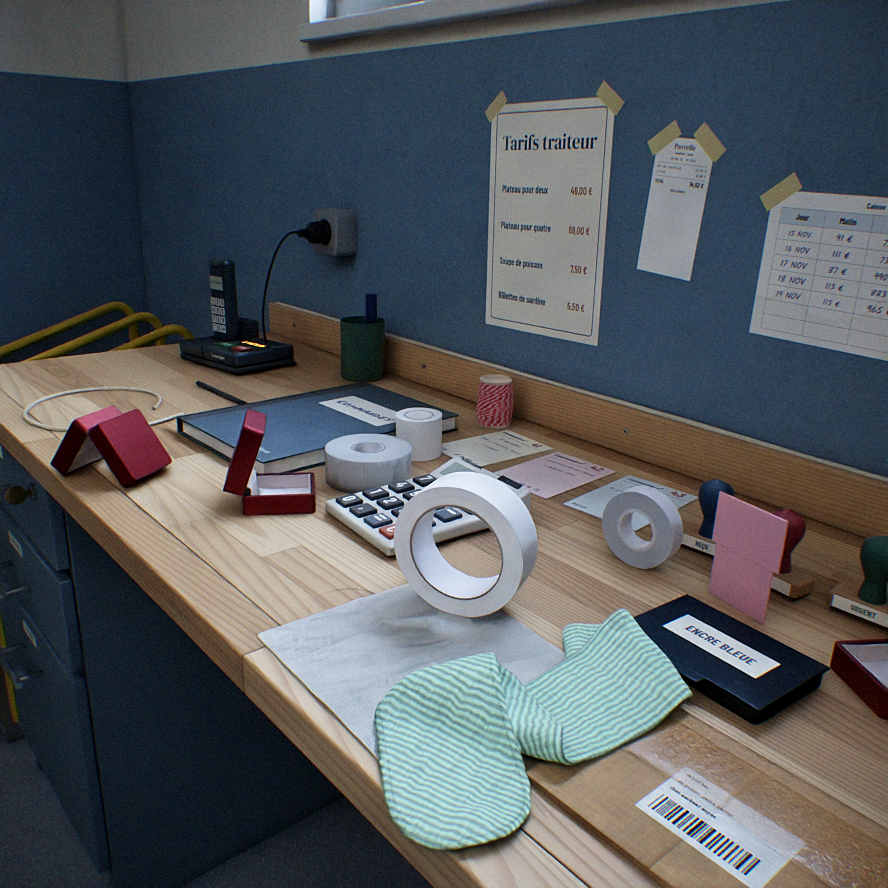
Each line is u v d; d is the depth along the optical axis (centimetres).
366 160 134.8
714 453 93.1
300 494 82.7
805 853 43.2
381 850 143.3
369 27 123.9
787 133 81.8
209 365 137.5
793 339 85.3
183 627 68.0
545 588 70.2
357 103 133.7
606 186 99.5
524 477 94.4
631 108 94.8
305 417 106.4
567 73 100.7
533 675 58.0
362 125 133.8
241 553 74.6
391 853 142.8
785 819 45.5
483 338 121.5
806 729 53.6
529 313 113.3
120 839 124.8
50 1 186.7
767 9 80.9
